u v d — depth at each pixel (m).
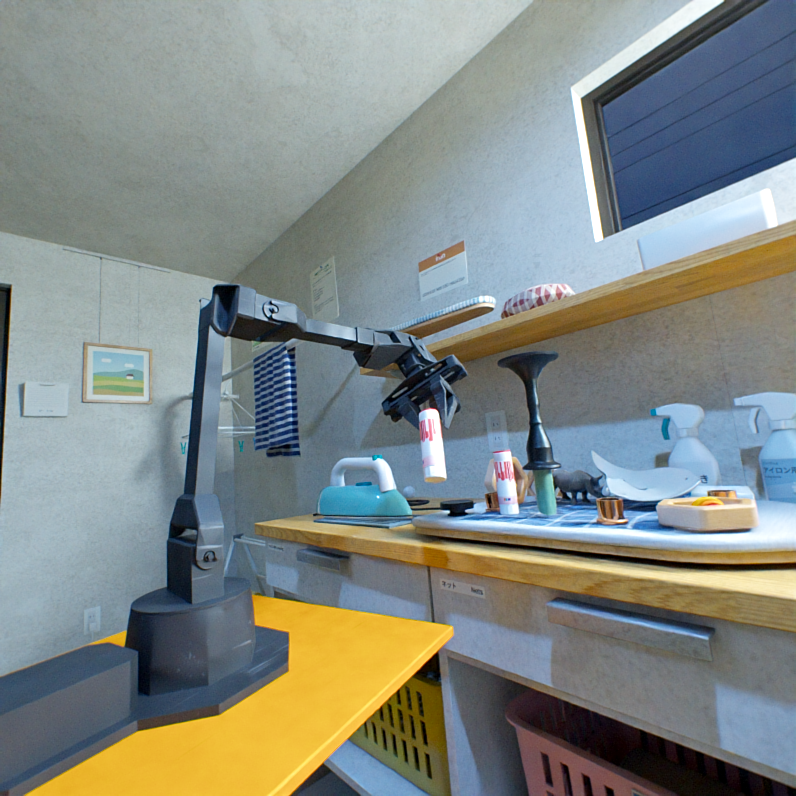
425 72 1.427
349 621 0.570
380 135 1.689
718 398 0.871
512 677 0.584
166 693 0.400
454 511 0.736
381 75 1.425
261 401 1.764
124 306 2.444
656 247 0.812
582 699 0.513
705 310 0.893
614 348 1.026
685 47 0.999
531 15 1.229
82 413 2.230
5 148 1.607
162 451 2.457
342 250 1.901
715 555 0.435
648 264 0.821
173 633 0.410
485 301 1.172
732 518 0.453
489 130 1.325
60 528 2.096
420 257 1.531
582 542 0.525
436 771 0.770
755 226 0.706
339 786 1.106
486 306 1.175
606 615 0.458
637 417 0.982
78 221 2.090
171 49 1.283
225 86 1.421
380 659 0.454
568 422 1.103
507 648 0.574
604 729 0.812
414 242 1.557
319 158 1.789
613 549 0.499
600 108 1.147
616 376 1.020
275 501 2.285
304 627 0.561
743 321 0.846
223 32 1.246
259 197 2.015
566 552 0.558
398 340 0.739
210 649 0.416
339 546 0.831
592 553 0.543
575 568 0.488
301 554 0.926
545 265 1.167
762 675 0.382
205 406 0.496
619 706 0.468
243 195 1.991
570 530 0.538
